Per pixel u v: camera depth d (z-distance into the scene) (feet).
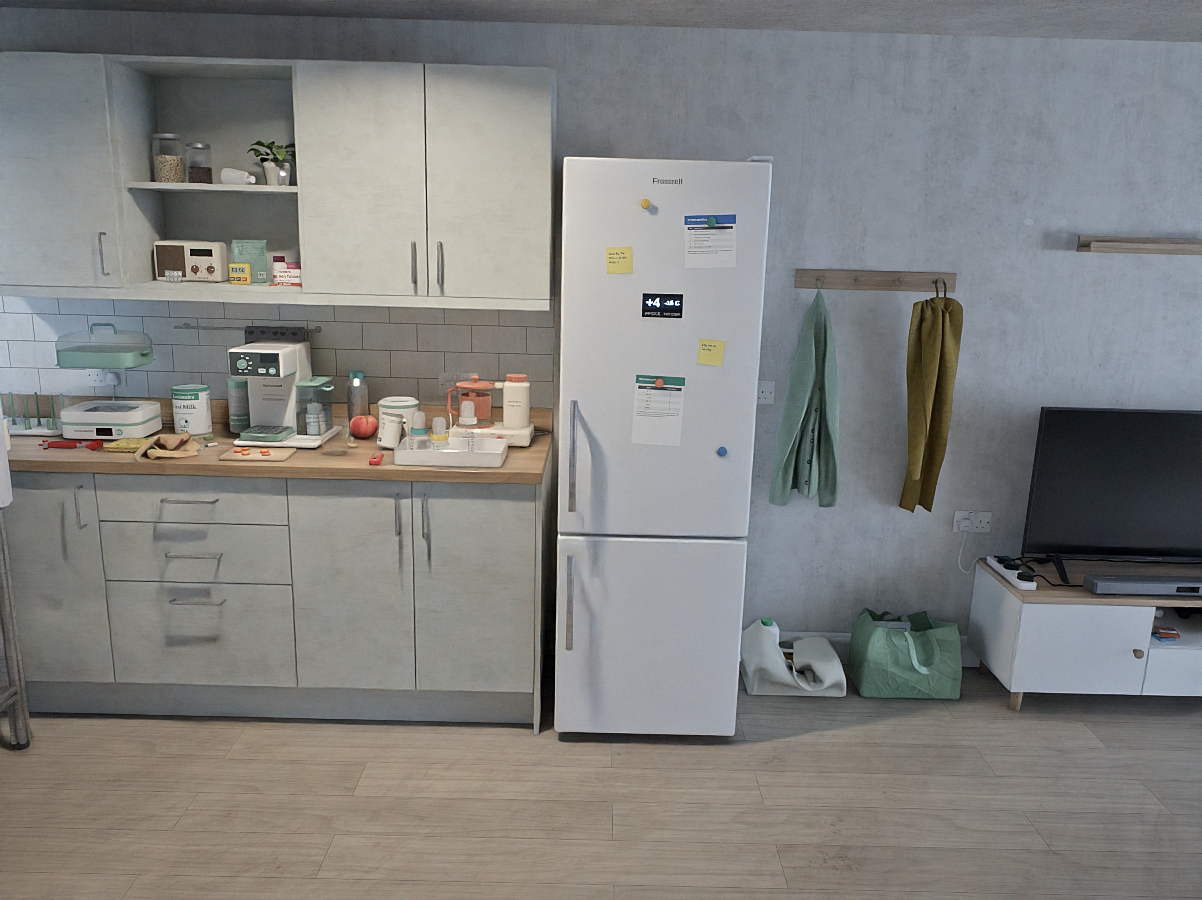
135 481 9.443
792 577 11.793
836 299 10.987
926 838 8.517
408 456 9.479
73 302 10.967
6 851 8.000
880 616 11.825
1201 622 11.326
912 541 11.685
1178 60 10.384
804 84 10.434
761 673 11.075
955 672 11.036
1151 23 9.546
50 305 10.974
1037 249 10.858
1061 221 10.784
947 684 11.065
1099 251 10.544
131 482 9.445
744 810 8.861
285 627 9.815
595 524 9.367
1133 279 10.940
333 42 10.322
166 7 10.031
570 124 10.527
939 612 11.908
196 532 9.570
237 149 10.532
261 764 9.402
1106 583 10.443
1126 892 7.872
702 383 9.037
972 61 10.382
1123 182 10.686
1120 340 11.106
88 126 9.527
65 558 9.632
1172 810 9.048
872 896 7.739
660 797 9.031
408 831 8.414
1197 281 10.947
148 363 10.524
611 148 10.588
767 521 11.621
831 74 10.410
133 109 9.923
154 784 9.016
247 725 10.131
